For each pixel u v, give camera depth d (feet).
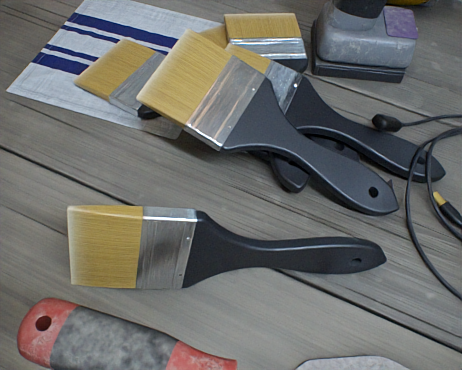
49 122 1.337
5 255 1.092
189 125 1.122
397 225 1.199
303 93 1.313
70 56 1.499
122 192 1.212
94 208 0.864
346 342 1.018
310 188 1.252
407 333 1.037
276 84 1.306
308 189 1.250
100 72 1.415
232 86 1.175
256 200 1.220
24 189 1.201
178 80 1.153
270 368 0.977
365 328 1.038
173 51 1.179
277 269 1.124
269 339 1.012
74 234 0.898
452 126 1.417
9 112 1.350
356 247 1.032
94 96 1.401
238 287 1.078
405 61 1.448
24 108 1.362
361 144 1.260
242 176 1.263
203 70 1.172
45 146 1.285
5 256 1.091
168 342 0.750
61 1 1.669
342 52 1.439
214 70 1.178
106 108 1.376
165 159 1.282
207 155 1.298
